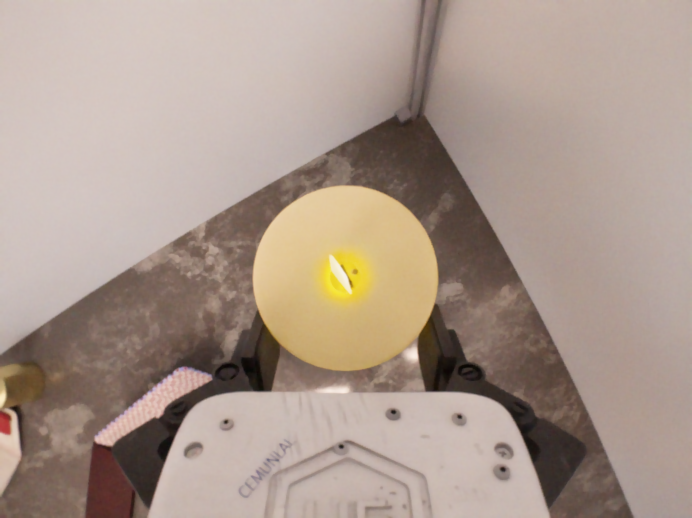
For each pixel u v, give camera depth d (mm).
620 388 349
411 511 78
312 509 78
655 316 246
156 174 368
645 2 136
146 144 315
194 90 285
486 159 411
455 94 395
